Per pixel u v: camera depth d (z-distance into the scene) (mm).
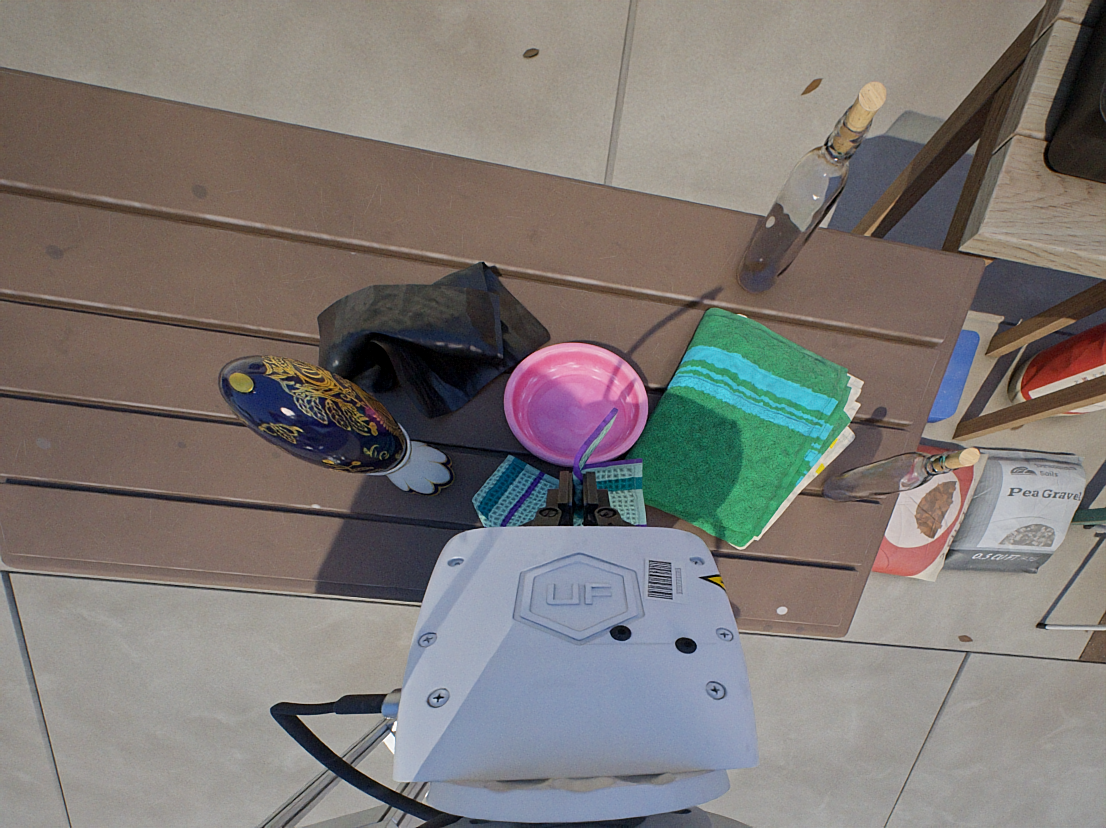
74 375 240
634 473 242
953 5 633
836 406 253
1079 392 622
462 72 615
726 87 642
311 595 837
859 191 696
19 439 248
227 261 230
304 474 265
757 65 637
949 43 646
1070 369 700
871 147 679
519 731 61
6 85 203
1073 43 305
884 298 259
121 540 269
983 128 380
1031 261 361
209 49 588
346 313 217
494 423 265
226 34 585
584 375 251
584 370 249
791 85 647
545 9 601
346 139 218
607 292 254
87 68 585
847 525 302
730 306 256
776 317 262
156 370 243
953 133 411
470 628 77
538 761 58
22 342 234
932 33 641
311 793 563
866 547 309
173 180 218
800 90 650
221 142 215
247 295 235
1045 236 342
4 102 204
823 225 707
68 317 232
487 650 72
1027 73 318
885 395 277
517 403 245
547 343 253
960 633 972
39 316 231
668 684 68
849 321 262
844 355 268
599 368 245
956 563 883
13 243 221
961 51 650
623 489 251
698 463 254
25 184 214
